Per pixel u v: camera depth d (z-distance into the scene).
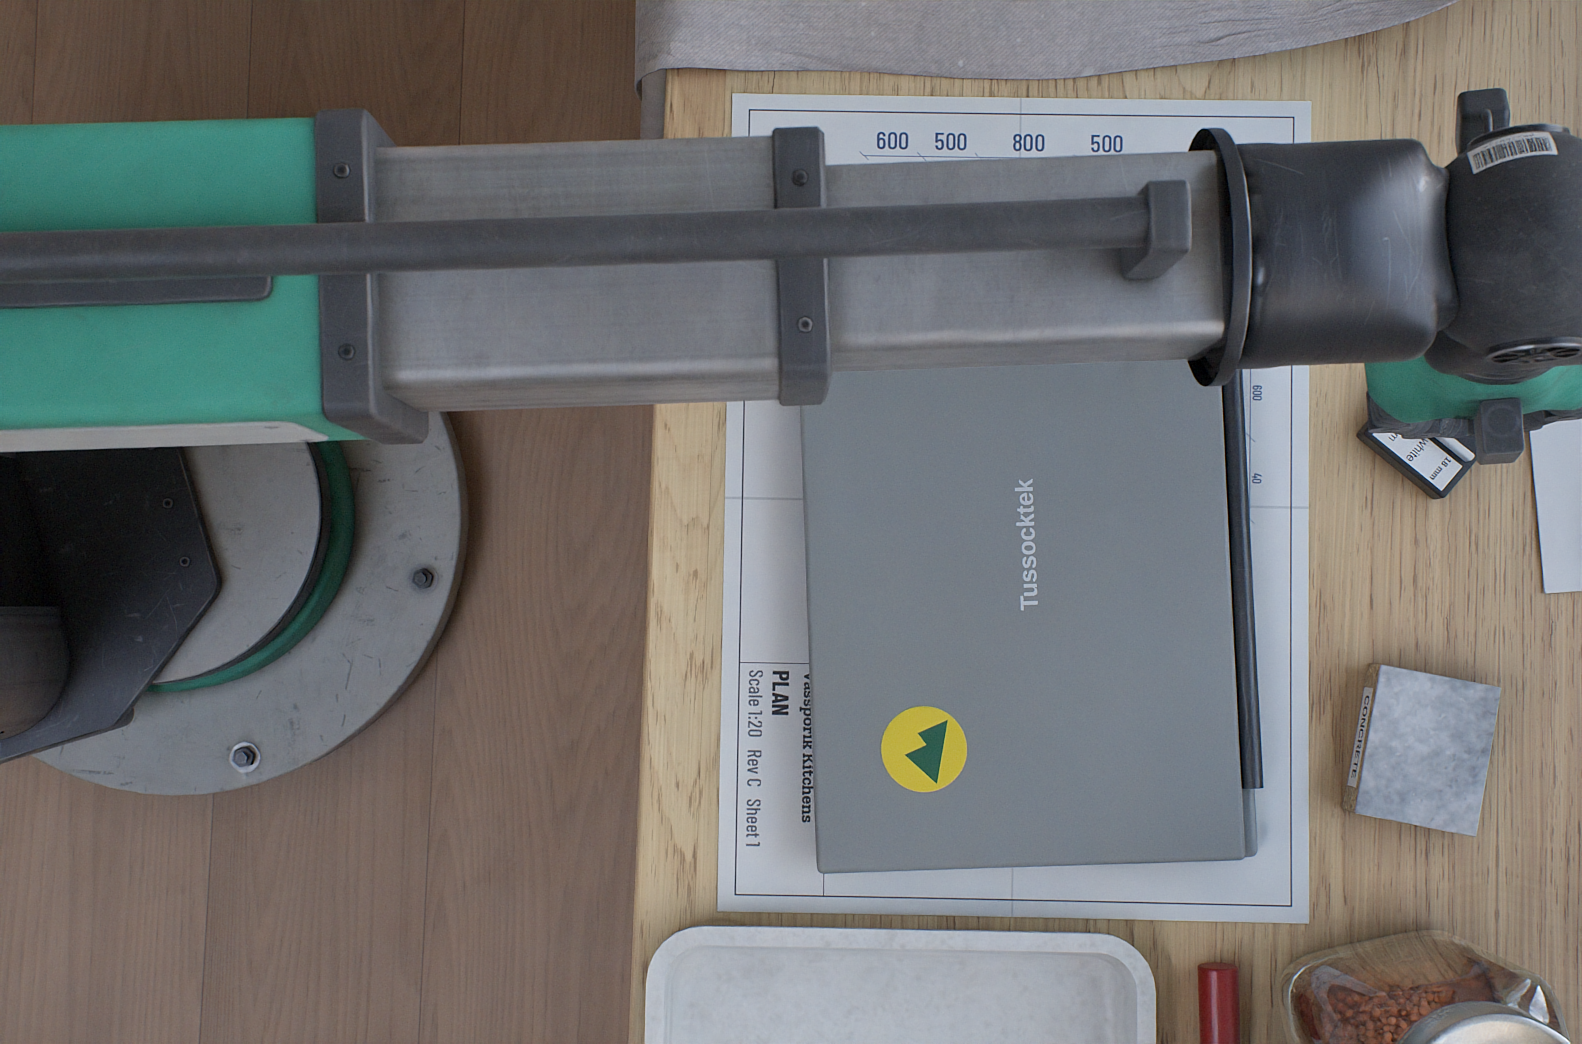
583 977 1.729
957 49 1.013
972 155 1.010
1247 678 0.974
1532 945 0.990
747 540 0.999
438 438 1.707
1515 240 0.608
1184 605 0.975
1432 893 0.991
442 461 1.706
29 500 1.593
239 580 1.606
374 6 1.775
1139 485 0.978
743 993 0.985
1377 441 0.988
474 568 1.748
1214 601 0.975
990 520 0.977
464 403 0.647
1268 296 0.608
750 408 1.003
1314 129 1.012
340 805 1.736
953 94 1.013
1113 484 0.978
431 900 1.732
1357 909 0.991
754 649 0.996
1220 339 0.614
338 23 1.775
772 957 0.985
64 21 1.774
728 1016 0.985
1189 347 0.631
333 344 0.590
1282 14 1.009
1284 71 1.014
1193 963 0.989
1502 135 0.633
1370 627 0.998
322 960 1.729
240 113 1.770
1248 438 1.003
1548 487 1.000
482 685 1.742
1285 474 1.002
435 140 1.769
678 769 0.993
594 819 1.736
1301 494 1.001
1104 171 0.611
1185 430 0.980
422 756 1.739
